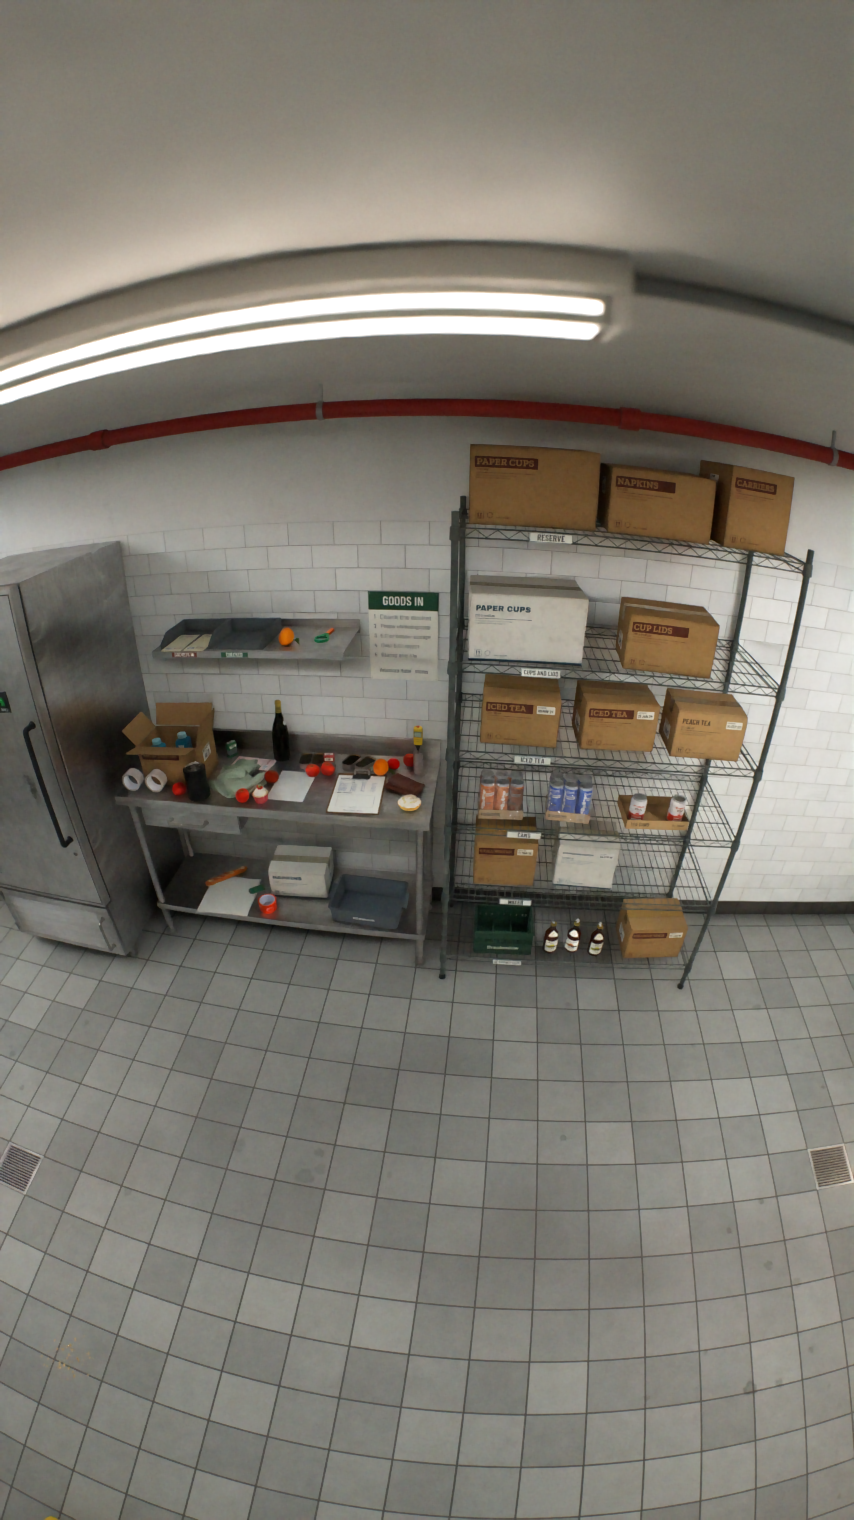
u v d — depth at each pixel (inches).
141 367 30.03
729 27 2.48
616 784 112.02
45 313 14.22
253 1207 73.57
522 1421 46.00
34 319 14.27
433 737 111.94
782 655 94.14
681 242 10.54
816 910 121.85
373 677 106.86
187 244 11.20
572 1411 46.47
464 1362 54.05
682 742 84.74
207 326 14.63
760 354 22.09
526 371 43.42
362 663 106.13
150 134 5.46
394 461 87.49
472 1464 41.03
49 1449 34.56
